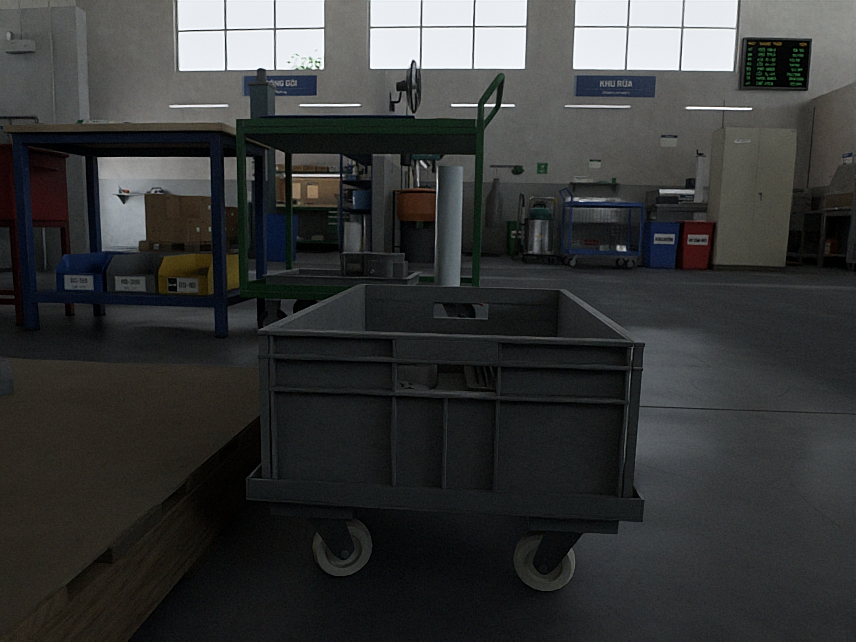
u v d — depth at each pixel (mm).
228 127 2372
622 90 11405
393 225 8429
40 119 5710
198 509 791
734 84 11230
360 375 700
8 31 5537
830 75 11059
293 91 11919
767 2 10971
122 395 1113
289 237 2889
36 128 2377
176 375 1271
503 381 689
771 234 7923
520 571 767
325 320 942
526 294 1252
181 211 8698
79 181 5766
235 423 971
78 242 5855
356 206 8388
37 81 5659
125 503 682
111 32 12058
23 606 491
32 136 2404
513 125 11678
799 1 10920
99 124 2353
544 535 746
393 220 8419
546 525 701
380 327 1285
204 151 2827
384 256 2409
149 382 1209
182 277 2518
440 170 2595
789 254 10595
